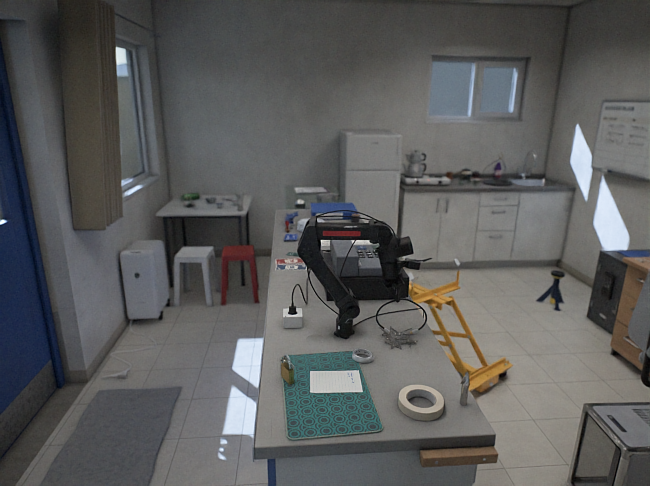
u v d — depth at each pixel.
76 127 2.536
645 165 3.703
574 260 4.666
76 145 2.562
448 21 4.605
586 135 4.450
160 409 2.596
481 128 4.963
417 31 4.607
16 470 2.176
